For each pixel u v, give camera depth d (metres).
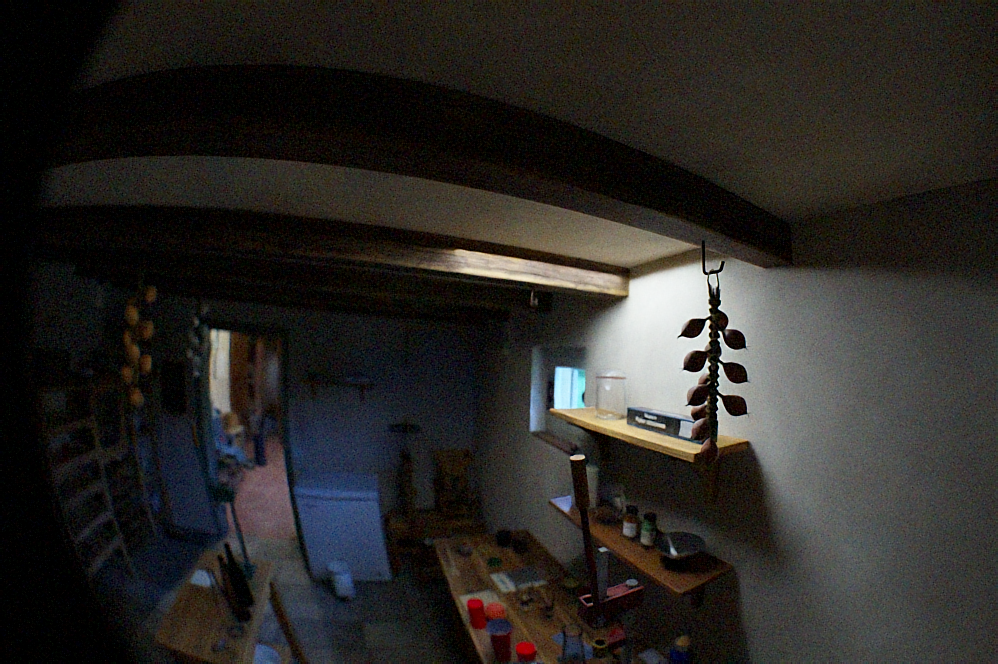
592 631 1.057
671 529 1.019
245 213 0.612
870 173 0.509
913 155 0.419
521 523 2.056
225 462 2.615
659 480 1.093
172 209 0.444
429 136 0.359
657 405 1.141
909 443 0.518
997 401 0.379
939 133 0.343
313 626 1.213
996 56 0.164
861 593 0.509
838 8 0.215
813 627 0.569
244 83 0.209
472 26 0.277
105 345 0.741
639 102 0.423
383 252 0.858
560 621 1.108
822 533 0.631
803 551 0.657
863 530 0.555
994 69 0.182
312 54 0.248
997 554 0.293
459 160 0.387
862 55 0.266
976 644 0.233
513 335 2.332
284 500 2.725
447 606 1.968
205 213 0.527
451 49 0.307
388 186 0.636
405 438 2.590
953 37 0.179
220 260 0.933
